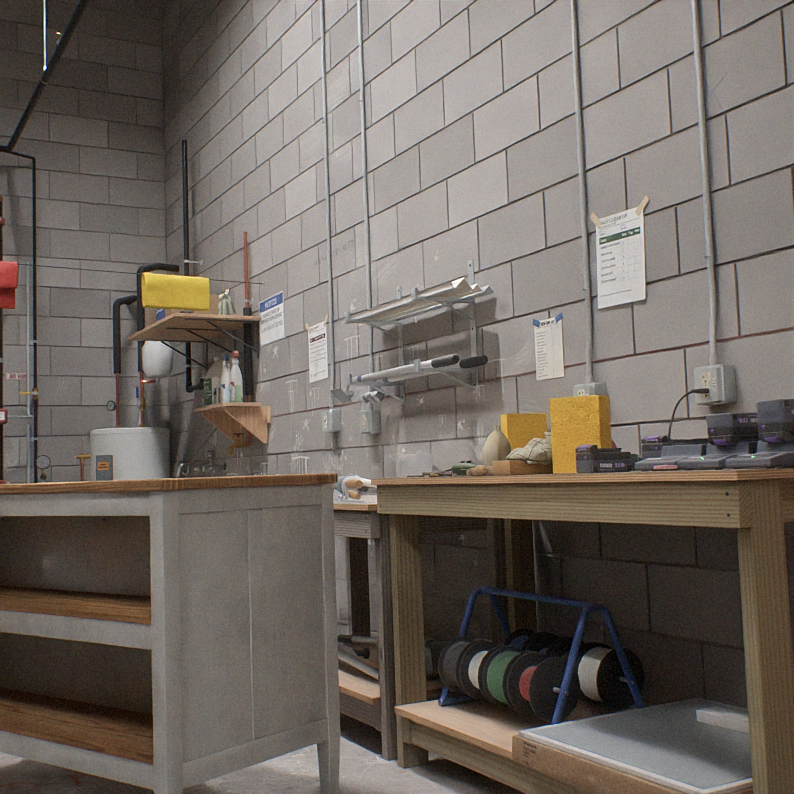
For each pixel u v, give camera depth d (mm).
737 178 2730
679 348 2924
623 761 2214
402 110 4353
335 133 4937
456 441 3950
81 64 7286
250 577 2624
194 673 2462
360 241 4691
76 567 3085
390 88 4448
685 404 2889
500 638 3458
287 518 2754
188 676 2447
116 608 2625
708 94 2823
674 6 2941
